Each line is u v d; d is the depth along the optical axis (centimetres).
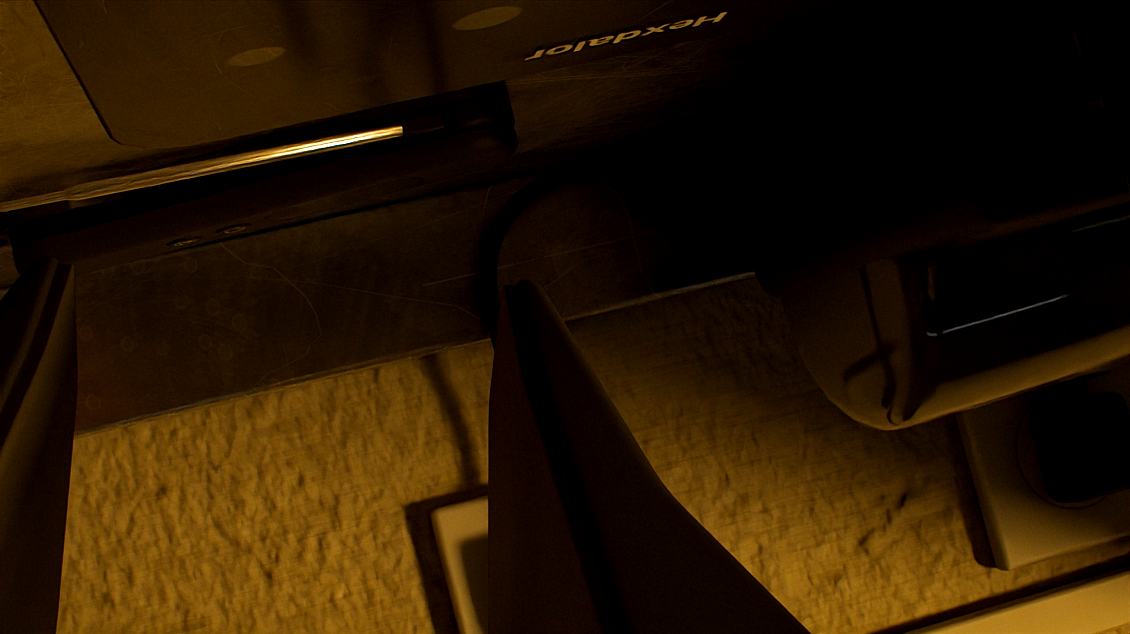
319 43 26.1
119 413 58.0
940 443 65.8
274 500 60.4
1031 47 42.9
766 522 64.0
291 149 42.3
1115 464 63.2
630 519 9.4
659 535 9.3
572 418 10.3
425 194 60.9
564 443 10.0
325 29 25.3
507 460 11.3
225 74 26.5
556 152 58.7
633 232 62.4
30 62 31.6
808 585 64.1
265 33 24.7
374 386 61.6
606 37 30.6
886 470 65.2
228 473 60.2
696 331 64.3
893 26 44.9
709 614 8.7
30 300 10.8
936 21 42.9
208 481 60.1
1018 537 64.7
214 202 44.2
